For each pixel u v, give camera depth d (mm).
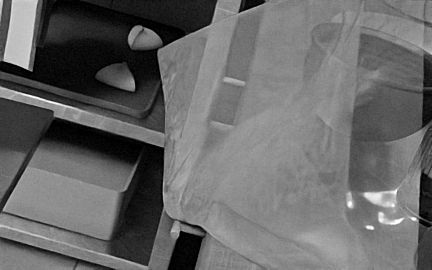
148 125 1352
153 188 1732
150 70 1535
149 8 1793
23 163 610
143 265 1497
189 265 1826
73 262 1733
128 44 1616
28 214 1521
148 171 1786
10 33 1187
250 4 1756
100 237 1526
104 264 1508
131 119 1355
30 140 639
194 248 1886
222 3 1208
